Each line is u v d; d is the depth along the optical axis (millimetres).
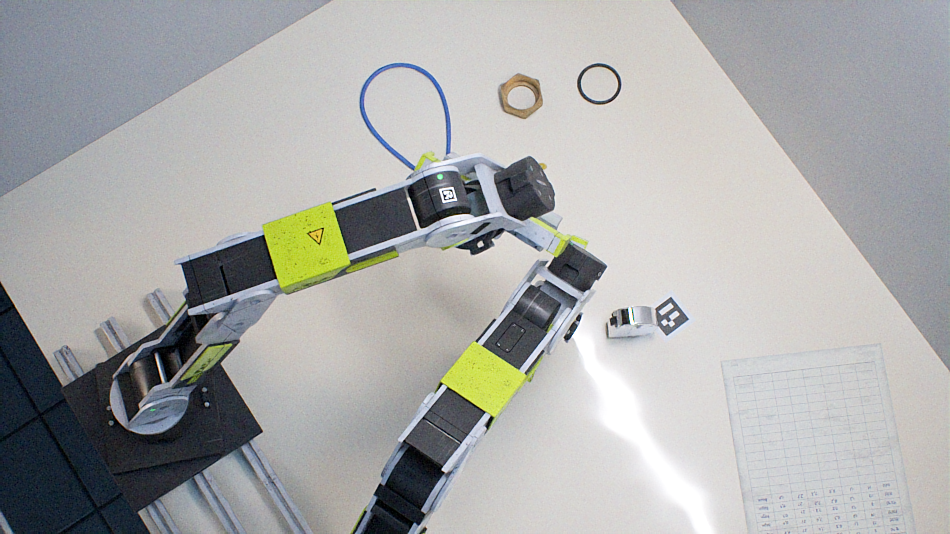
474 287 2114
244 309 1649
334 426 2061
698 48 2210
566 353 2090
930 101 1732
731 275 2120
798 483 2043
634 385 2079
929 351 2094
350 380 2078
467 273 2119
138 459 2006
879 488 2042
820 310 2108
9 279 2113
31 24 1833
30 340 2894
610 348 2092
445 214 1630
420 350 2090
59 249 2125
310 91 2189
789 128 2110
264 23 2166
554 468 2048
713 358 2089
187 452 2009
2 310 2909
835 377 2082
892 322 2104
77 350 2087
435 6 2225
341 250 1622
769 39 2011
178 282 2113
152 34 2015
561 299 1885
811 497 2038
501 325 1792
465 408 1699
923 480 2047
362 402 2070
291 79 2194
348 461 2049
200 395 2029
